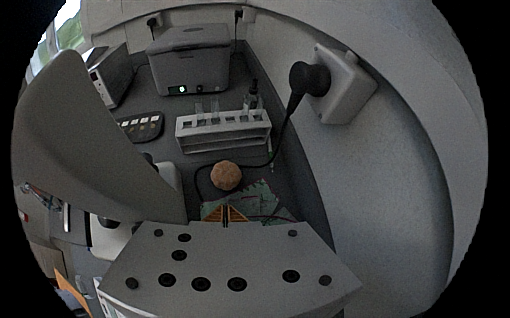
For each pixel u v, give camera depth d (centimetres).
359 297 10.3
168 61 31.0
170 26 45.3
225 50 32.7
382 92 10.6
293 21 22.3
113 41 36.9
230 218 12.7
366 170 14.3
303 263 5.7
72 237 5.6
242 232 8.4
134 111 37.6
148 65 54.1
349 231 16.5
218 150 34.4
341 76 10.9
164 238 6.7
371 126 13.1
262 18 37.0
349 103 12.7
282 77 33.2
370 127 13.2
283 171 33.8
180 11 40.1
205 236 7.6
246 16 41.5
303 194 27.2
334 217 20.2
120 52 30.9
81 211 7.7
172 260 5.2
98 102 5.6
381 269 9.1
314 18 13.5
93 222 15.9
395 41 5.2
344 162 18.2
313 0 11.8
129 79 42.3
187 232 7.7
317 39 18.0
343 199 18.4
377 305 6.2
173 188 22.1
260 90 46.4
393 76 7.0
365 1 6.5
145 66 53.6
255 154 35.2
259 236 8.1
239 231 8.5
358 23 7.9
